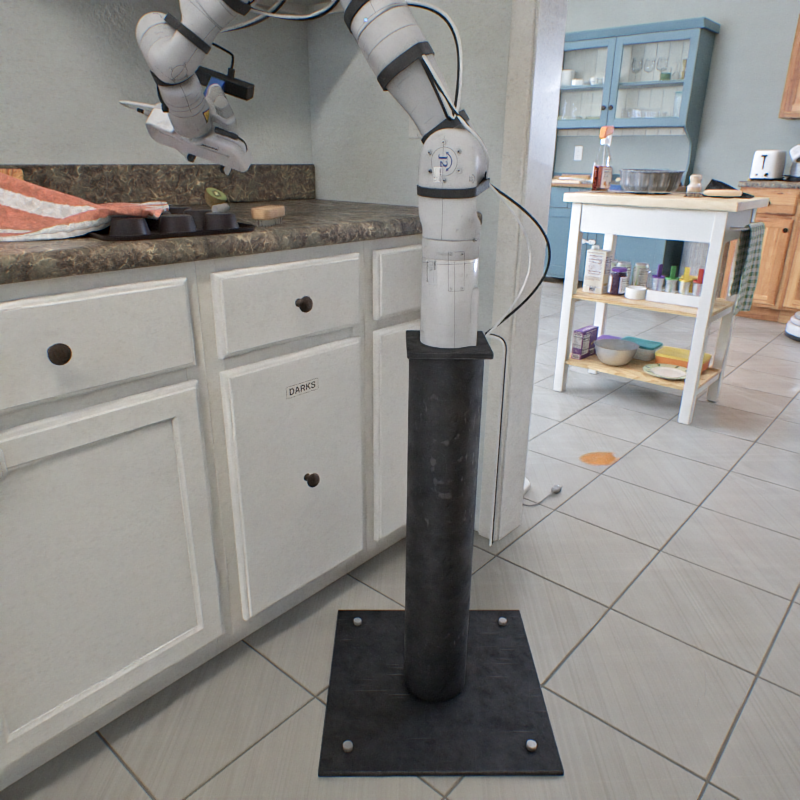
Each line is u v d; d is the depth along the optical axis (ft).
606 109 16.421
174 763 3.845
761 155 13.949
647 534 6.258
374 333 4.713
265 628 4.948
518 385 5.660
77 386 3.114
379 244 4.555
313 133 6.295
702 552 5.986
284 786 3.715
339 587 5.429
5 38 4.258
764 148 15.325
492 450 5.820
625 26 15.519
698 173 16.402
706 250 15.482
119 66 4.834
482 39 4.880
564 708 4.267
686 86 15.095
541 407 9.400
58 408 3.137
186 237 3.397
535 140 4.908
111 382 3.240
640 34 15.444
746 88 15.242
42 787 3.689
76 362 3.082
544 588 5.453
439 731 4.035
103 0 4.643
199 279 3.546
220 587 4.215
